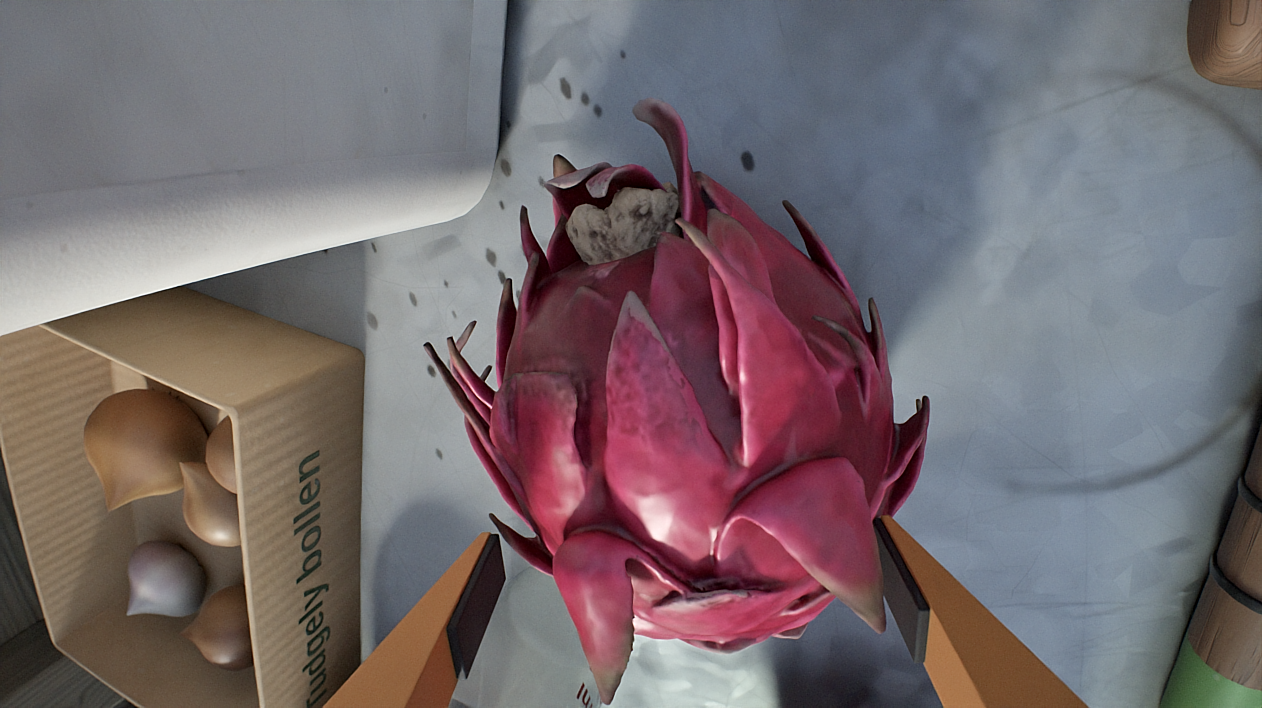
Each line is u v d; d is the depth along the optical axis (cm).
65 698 32.8
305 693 27.0
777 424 12.1
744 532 12.5
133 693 28.7
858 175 18.1
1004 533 19.8
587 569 12.3
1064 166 16.5
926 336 18.8
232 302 26.3
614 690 12.6
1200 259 16.1
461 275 22.7
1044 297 17.6
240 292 26.0
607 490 12.8
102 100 8.9
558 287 14.5
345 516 26.6
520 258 21.8
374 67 14.2
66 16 8.0
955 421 19.3
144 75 9.4
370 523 27.7
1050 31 15.7
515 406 13.2
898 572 12.7
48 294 9.2
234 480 23.8
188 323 24.0
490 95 18.9
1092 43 15.4
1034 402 18.5
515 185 21.1
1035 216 17.1
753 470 12.3
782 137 18.3
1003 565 20.1
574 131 20.0
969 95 16.7
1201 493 17.7
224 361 22.0
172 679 30.0
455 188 18.5
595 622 12.5
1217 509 17.7
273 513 22.4
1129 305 17.0
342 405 24.5
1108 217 16.5
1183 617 18.9
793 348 11.8
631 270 13.5
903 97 17.2
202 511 25.3
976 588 20.6
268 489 21.9
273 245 13.4
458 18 16.5
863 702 23.2
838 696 23.4
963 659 10.2
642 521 12.5
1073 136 16.2
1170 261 16.3
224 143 11.1
